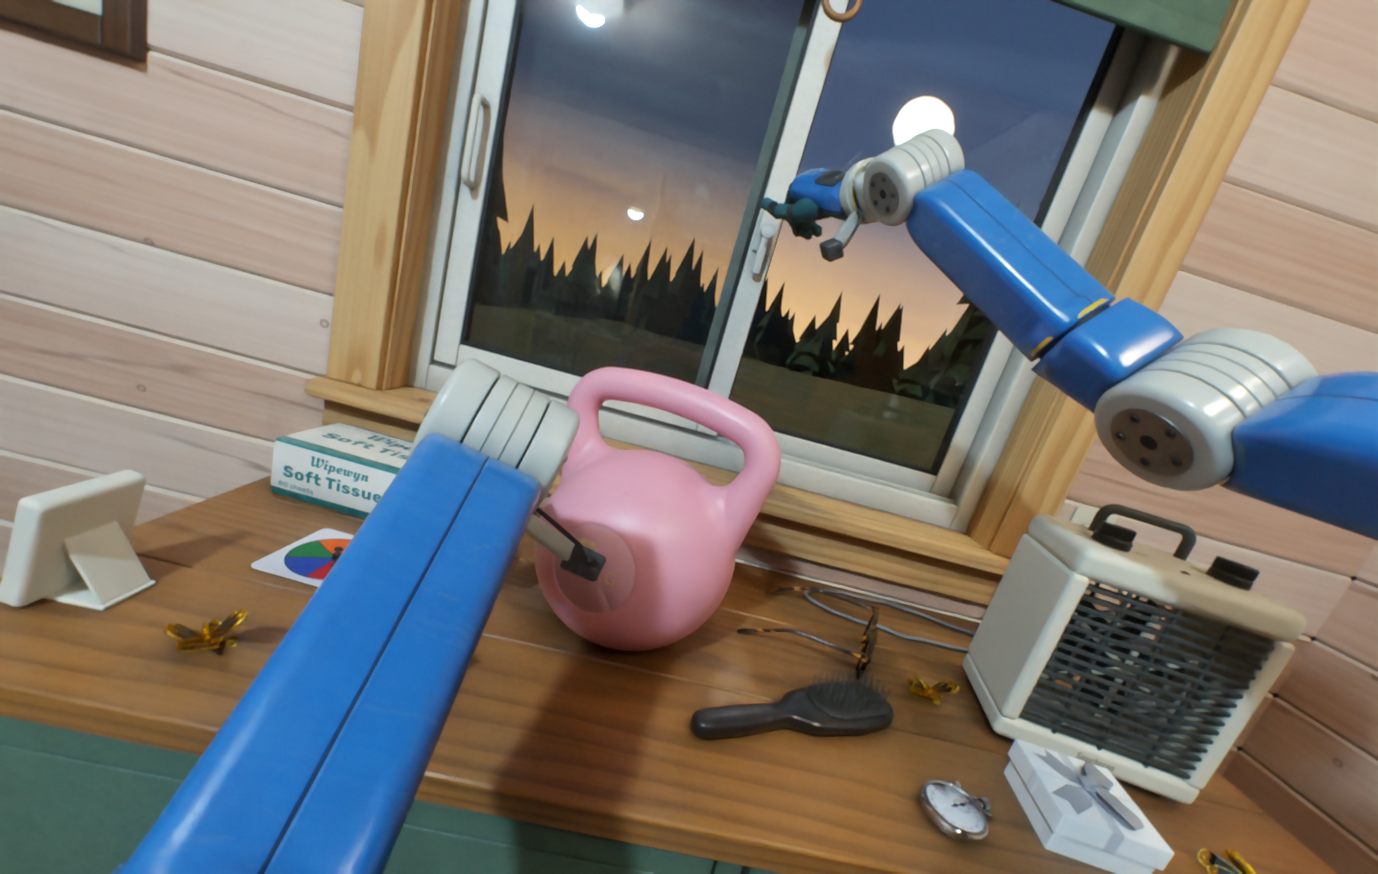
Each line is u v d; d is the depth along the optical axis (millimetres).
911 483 943
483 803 367
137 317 752
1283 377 356
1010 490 842
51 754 371
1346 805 826
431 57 679
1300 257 750
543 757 397
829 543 842
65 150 696
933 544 812
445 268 809
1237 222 737
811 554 847
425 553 210
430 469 232
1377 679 829
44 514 376
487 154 768
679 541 486
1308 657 916
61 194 709
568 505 506
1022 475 831
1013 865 422
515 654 496
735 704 514
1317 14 673
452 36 713
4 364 767
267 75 676
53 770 373
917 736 544
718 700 513
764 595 753
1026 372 853
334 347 751
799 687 568
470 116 725
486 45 733
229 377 776
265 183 712
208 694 371
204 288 743
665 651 564
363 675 177
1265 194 733
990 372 892
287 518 607
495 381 283
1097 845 437
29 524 375
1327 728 874
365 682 176
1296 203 735
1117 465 828
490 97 749
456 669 194
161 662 385
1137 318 417
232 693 377
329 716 166
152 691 362
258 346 764
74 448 800
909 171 493
